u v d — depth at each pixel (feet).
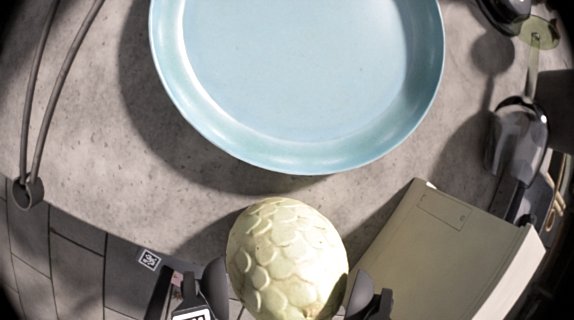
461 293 0.449
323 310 0.439
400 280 0.636
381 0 0.683
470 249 0.496
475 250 0.481
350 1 0.669
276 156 0.672
